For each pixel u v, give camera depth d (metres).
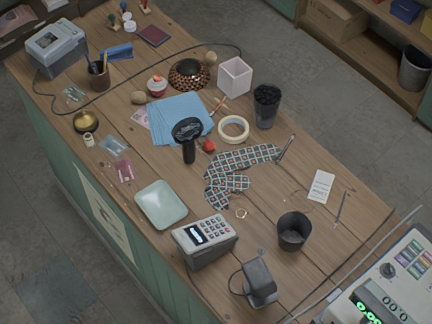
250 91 1.912
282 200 1.679
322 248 1.589
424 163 2.843
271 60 3.246
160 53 2.018
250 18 3.448
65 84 1.942
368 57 3.128
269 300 1.491
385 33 3.183
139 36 2.063
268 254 1.582
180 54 2.014
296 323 1.467
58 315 2.406
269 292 1.413
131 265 2.305
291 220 1.587
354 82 3.153
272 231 1.622
